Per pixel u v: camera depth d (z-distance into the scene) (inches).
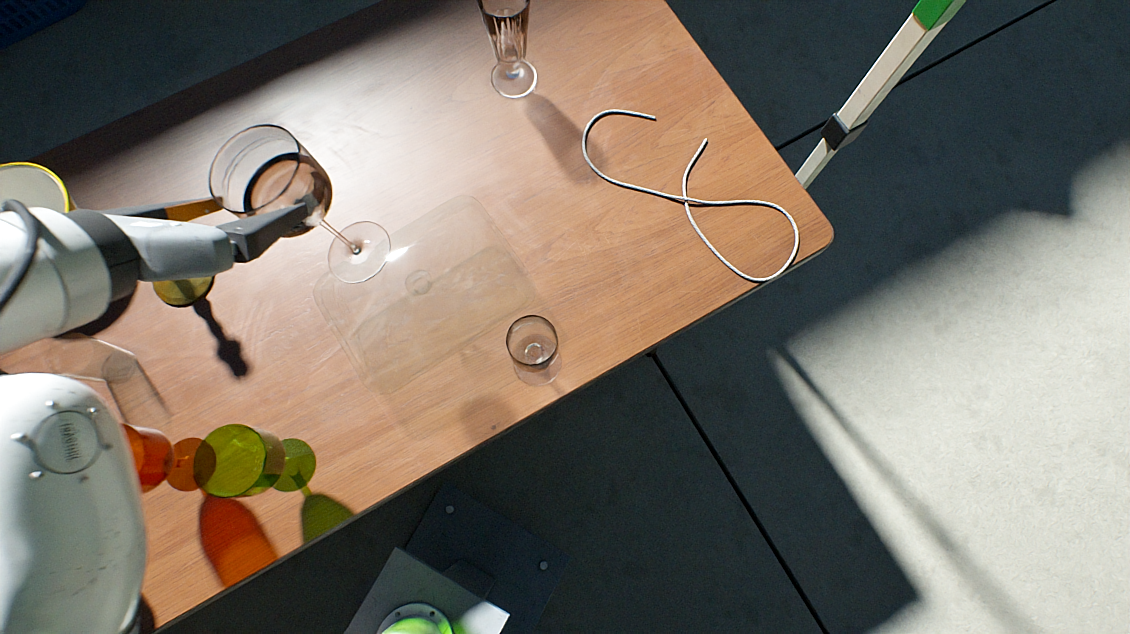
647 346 34.99
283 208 20.28
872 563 59.19
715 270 36.22
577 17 40.95
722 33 75.30
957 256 67.63
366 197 37.40
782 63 74.18
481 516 59.76
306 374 34.50
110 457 12.14
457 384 34.38
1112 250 67.88
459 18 40.90
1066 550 59.57
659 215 37.15
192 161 38.02
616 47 40.33
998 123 72.09
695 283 36.00
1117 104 72.82
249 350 34.85
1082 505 60.68
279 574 58.76
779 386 63.73
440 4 41.19
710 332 65.25
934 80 73.62
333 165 37.97
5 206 13.87
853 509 60.51
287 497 32.73
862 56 74.49
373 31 40.60
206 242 15.96
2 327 12.53
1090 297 66.42
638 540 59.68
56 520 11.02
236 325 35.24
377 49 40.23
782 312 65.86
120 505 12.18
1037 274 67.10
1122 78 73.78
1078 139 71.56
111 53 74.25
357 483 32.94
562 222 37.01
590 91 39.44
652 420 62.76
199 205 21.03
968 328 65.46
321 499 32.71
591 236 36.77
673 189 37.61
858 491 60.97
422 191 37.52
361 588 58.46
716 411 63.03
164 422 33.76
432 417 33.88
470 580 52.37
